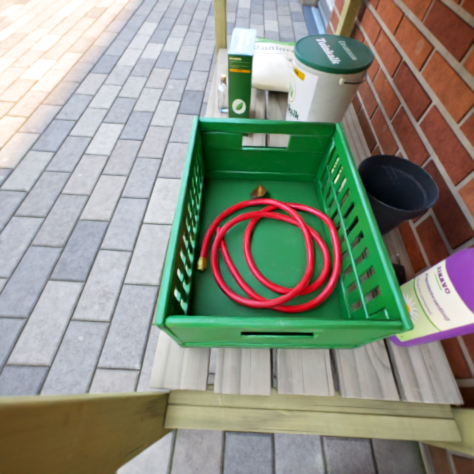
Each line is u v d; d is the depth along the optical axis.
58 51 1.432
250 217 0.511
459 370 0.450
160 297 0.278
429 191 0.465
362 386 0.387
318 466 0.507
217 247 0.473
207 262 0.477
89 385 0.568
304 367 0.398
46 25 1.621
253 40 0.581
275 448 0.521
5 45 1.451
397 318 0.286
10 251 0.738
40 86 1.227
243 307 0.433
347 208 0.434
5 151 0.968
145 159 0.979
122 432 0.229
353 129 0.757
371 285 0.351
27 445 0.122
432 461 0.501
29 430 0.122
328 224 0.487
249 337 0.319
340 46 0.610
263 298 0.430
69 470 0.155
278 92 0.857
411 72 0.629
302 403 0.387
